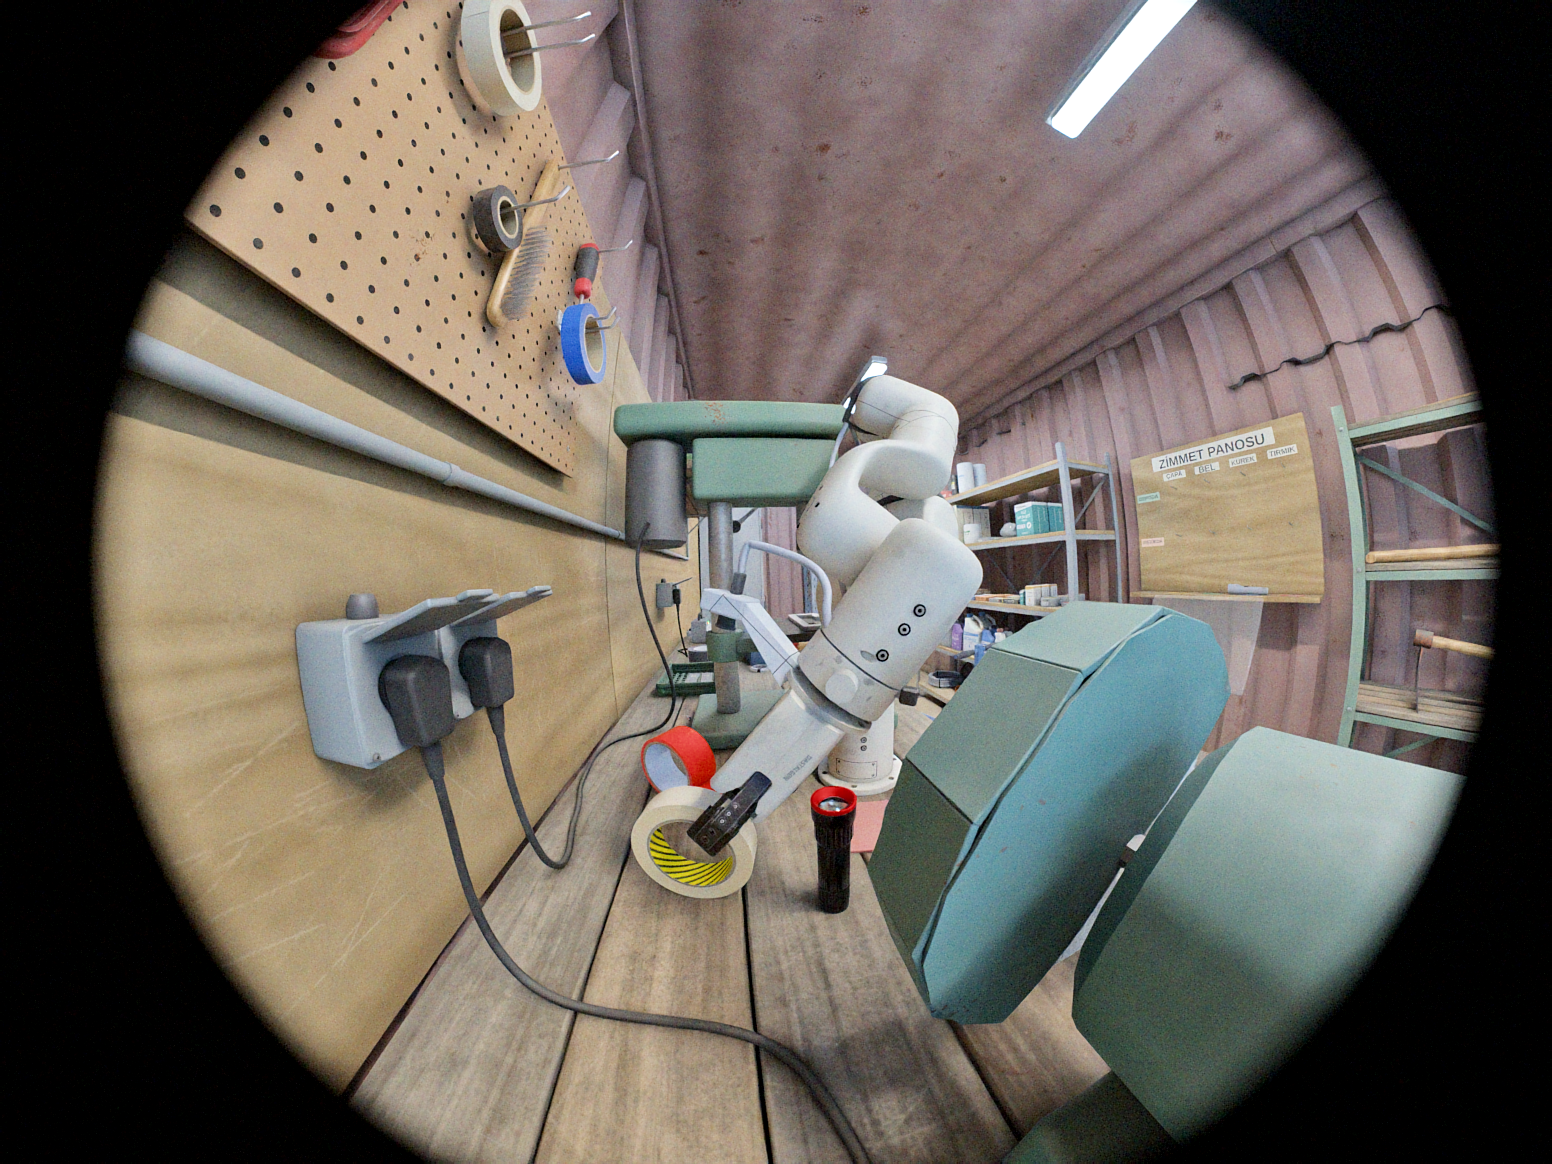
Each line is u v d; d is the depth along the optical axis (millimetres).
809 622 722
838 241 1130
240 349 56
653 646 1095
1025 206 846
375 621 134
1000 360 1918
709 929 217
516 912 194
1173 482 1224
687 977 169
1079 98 354
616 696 700
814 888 267
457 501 262
